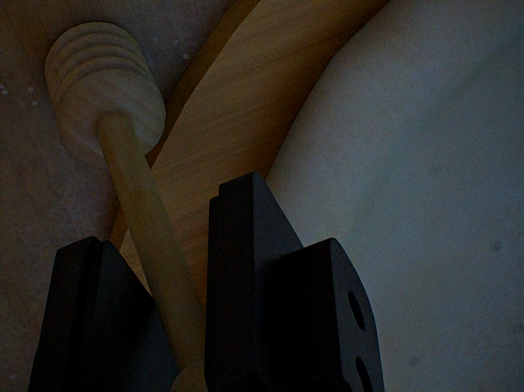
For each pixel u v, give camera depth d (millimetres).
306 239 235
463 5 218
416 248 260
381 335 272
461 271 267
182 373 149
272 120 243
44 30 232
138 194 188
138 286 169
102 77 211
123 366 154
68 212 254
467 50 221
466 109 243
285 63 237
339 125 227
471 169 253
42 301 264
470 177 255
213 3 236
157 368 164
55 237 257
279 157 236
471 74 230
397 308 269
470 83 237
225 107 239
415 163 246
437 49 220
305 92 241
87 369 144
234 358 129
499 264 269
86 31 230
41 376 144
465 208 260
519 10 219
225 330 134
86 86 211
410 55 221
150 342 165
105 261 161
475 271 268
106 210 256
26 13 229
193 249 255
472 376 285
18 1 227
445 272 266
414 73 222
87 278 158
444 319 273
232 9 236
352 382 134
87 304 153
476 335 278
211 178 247
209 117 239
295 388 126
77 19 232
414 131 236
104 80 211
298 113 235
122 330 158
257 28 232
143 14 234
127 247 251
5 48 232
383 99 224
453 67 222
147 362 162
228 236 148
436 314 272
